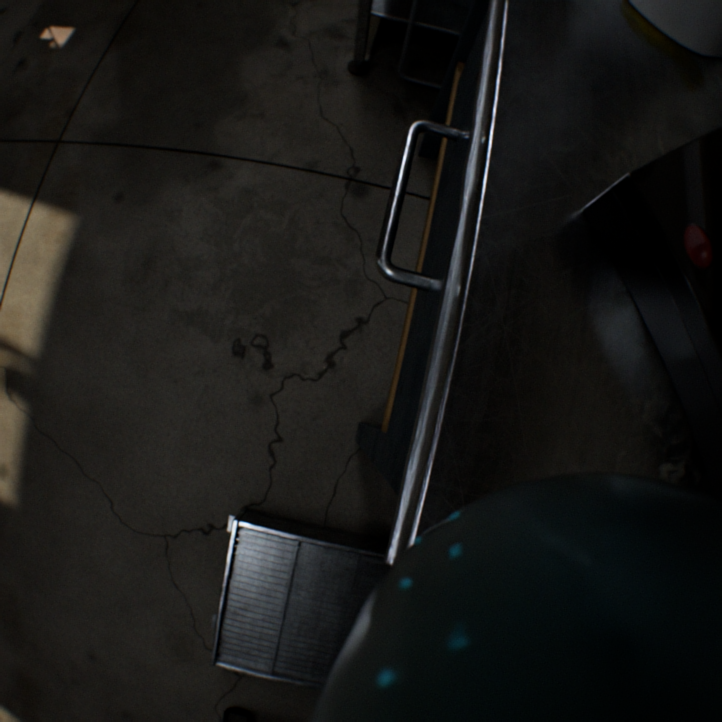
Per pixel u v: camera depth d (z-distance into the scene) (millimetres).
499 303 242
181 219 1090
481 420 238
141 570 1031
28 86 1077
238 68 1126
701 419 233
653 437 245
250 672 908
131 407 1055
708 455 239
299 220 1111
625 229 223
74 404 1043
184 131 1104
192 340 1075
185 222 1090
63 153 1075
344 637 956
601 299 247
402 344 704
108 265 1069
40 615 994
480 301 242
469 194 269
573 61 259
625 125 258
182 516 1049
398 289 1117
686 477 246
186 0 1131
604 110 258
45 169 1070
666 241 198
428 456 237
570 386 243
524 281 244
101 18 1108
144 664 1011
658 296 225
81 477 1033
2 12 1082
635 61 265
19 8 1088
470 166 278
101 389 1051
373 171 1132
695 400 232
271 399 1081
